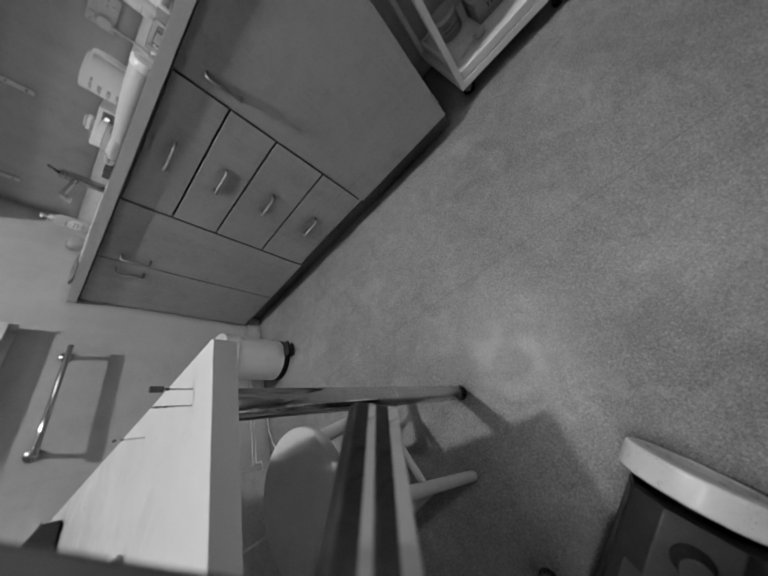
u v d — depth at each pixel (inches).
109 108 40.86
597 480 24.49
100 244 42.47
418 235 45.15
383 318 45.63
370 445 2.54
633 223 27.33
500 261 35.14
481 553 28.75
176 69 30.02
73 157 48.43
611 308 26.81
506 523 28.00
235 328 68.46
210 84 31.32
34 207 52.67
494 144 40.02
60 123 44.46
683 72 27.72
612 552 18.22
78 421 40.72
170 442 13.39
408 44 50.14
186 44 28.28
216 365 12.47
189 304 58.41
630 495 18.36
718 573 14.73
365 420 2.98
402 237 47.39
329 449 23.08
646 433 23.27
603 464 24.49
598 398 25.80
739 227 22.74
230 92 31.44
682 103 27.16
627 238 27.34
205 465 10.42
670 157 26.73
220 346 13.13
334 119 38.20
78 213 55.84
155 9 35.36
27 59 38.29
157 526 11.92
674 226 25.33
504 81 41.62
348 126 39.50
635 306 25.71
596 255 28.66
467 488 31.13
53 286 47.81
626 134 29.60
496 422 30.87
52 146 46.41
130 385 47.43
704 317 22.77
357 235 55.68
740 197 23.12
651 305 25.02
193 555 9.36
